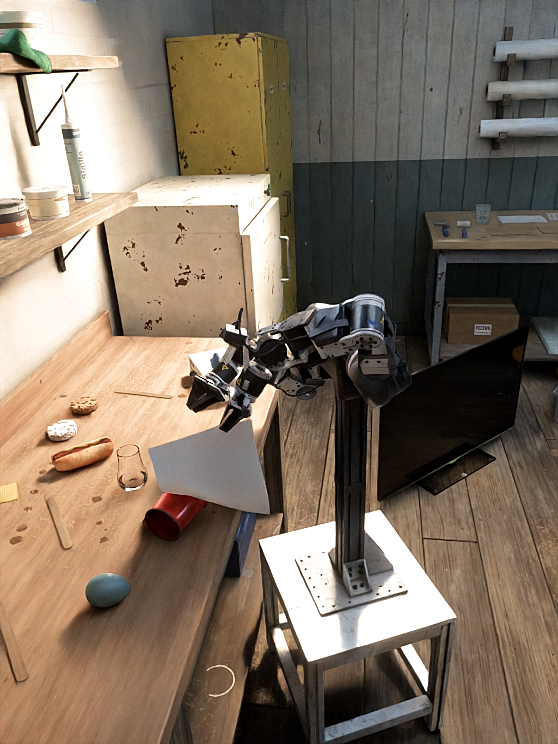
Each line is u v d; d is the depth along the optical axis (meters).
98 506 1.365
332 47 3.574
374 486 2.792
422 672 1.776
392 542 1.794
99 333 2.157
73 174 1.750
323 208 4.006
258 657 2.007
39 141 1.767
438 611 1.561
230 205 2.068
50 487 1.437
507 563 2.328
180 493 1.231
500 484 2.762
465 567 2.321
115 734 0.889
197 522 1.300
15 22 1.381
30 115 1.718
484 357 2.724
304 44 3.589
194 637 1.039
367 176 3.872
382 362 1.114
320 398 3.559
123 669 0.986
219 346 2.132
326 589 1.631
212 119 2.910
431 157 3.763
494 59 3.360
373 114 3.703
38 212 1.574
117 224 2.161
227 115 2.891
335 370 1.324
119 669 0.986
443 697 1.681
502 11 3.366
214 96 2.862
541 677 1.895
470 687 1.876
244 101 2.851
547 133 3.467
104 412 1.748
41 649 1.028
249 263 2.151
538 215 3.666
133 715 0.914
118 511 1.346
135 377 1.942
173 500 1.239
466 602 2.171
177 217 2.115
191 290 2.233
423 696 1.709
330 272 4.196
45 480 1.463
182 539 1.255
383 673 1.933
